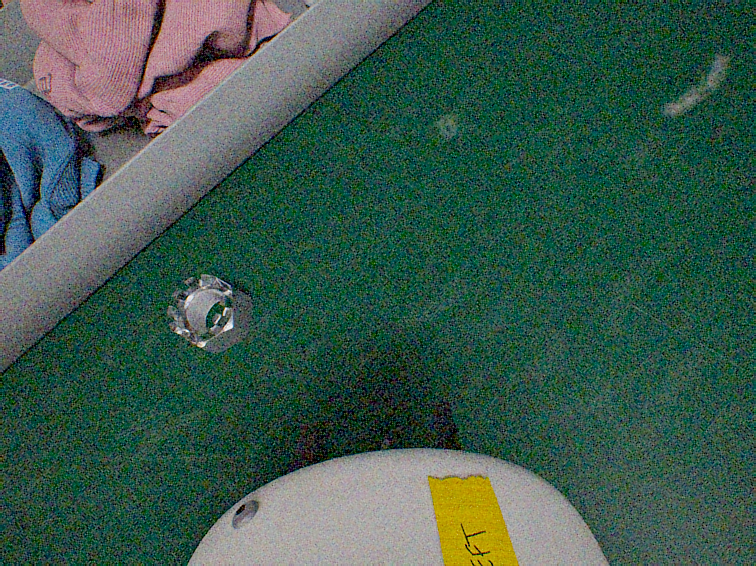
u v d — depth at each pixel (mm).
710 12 320
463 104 346
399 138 351
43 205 386
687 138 293
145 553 291
